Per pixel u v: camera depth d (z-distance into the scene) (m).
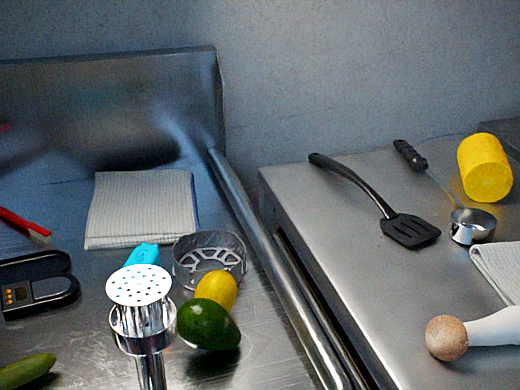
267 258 0.977
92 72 1.115
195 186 1.226
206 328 0.778
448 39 1.375
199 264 1.015
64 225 1.097
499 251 0.898
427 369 0.738
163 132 1.233
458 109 1.506
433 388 0.714
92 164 1.223
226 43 1.209
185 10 1.145
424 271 0.899
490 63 1.455
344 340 1.002
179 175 1.204
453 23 1.355
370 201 1.059
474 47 1.412
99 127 1.182
